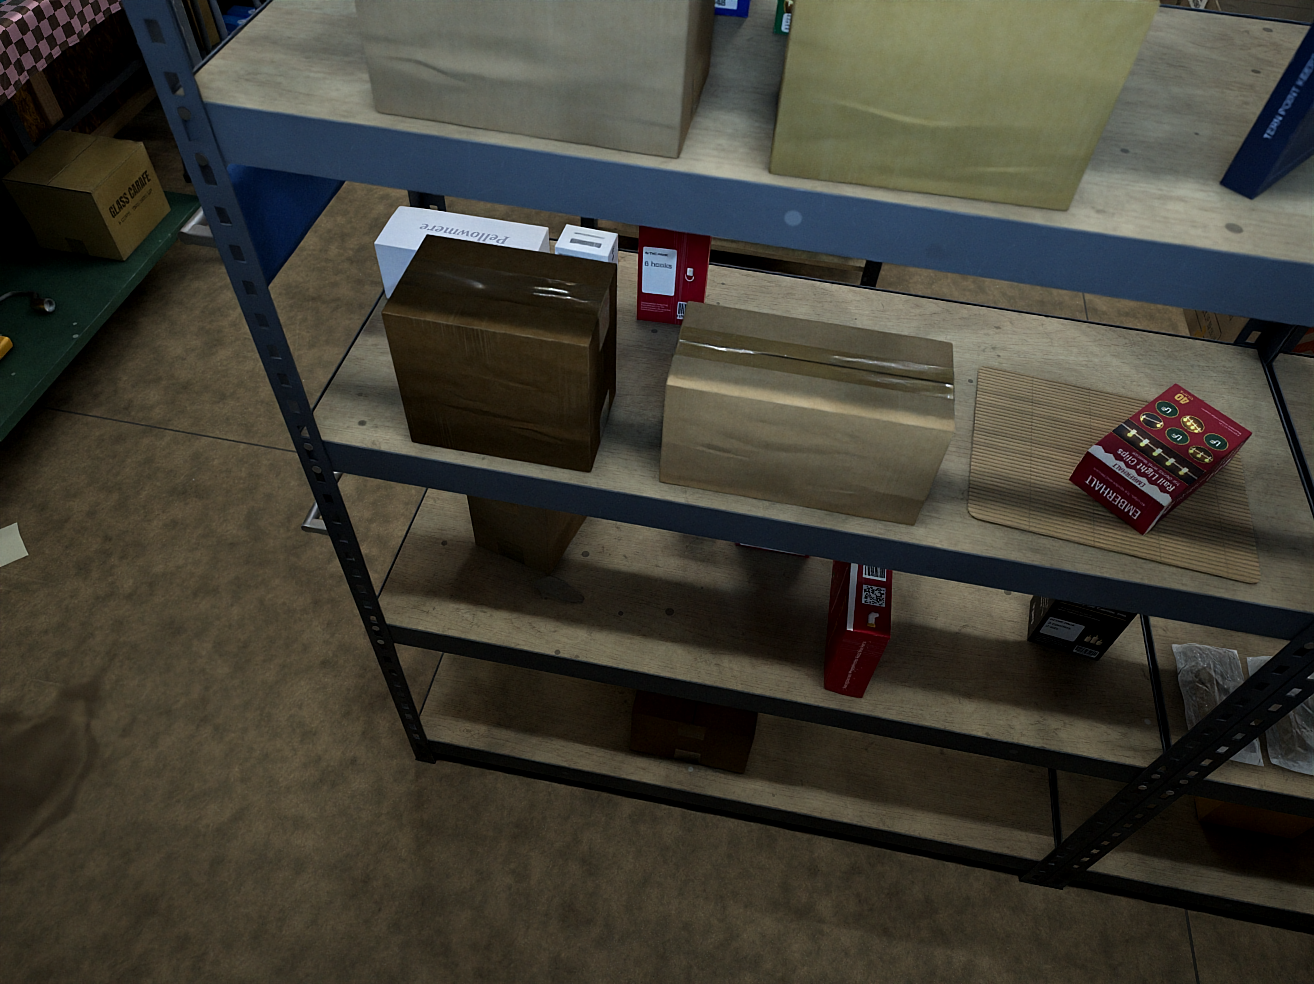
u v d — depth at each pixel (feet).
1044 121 2.238
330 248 9.289
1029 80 2.170
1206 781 4.372
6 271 7.730
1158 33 3.112
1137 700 4.616
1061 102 2.198
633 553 5.029
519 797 5.878
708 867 5.663
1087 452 3.525
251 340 8.393
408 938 5.330
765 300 4.282
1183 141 2.670
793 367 3.237
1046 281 2.480
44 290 7.604
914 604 4.911
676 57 2.267
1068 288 2.485
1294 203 2.492
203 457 7.504
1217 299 2.429
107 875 5.464
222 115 2.553
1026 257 2.437
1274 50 3.074
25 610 6.545
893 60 2.181
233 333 8.440
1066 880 5.569
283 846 5.618
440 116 2.519
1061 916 5.585
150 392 7.927
